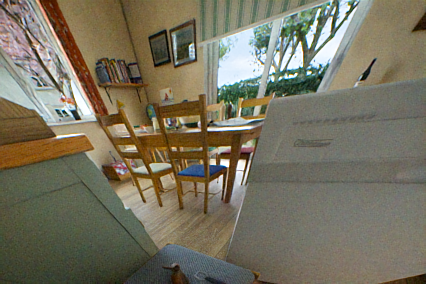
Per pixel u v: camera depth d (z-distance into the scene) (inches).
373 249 14.39
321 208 11.74
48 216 11.45
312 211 12.21
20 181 9.28
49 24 56.19
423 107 5.64
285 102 6.45
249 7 55.22
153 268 18.90
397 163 7.39
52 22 56.30
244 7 55.67
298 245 16.85
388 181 8.64
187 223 54.15
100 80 75.15
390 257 14.80
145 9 67.69
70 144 10.02
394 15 46.07
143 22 71.32
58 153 9.77
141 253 23.74
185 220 55.81
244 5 55.34
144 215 61.79
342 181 9.29
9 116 8.83
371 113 6.10
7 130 9.01
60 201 11.58
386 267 16.41
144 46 78.32
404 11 45.02
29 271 12.30
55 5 54.07
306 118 6.72
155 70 84.69
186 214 59.06
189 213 59.41
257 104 57.05
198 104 28.86
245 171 68.02
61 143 9.64
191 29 66.25
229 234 47.10
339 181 9.34
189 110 30.12
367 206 10.64
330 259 17.74
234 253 22.75
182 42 70.75
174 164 45.53
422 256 13.61
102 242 16.67
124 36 75.94
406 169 7.69
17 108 8.93
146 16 69.31
